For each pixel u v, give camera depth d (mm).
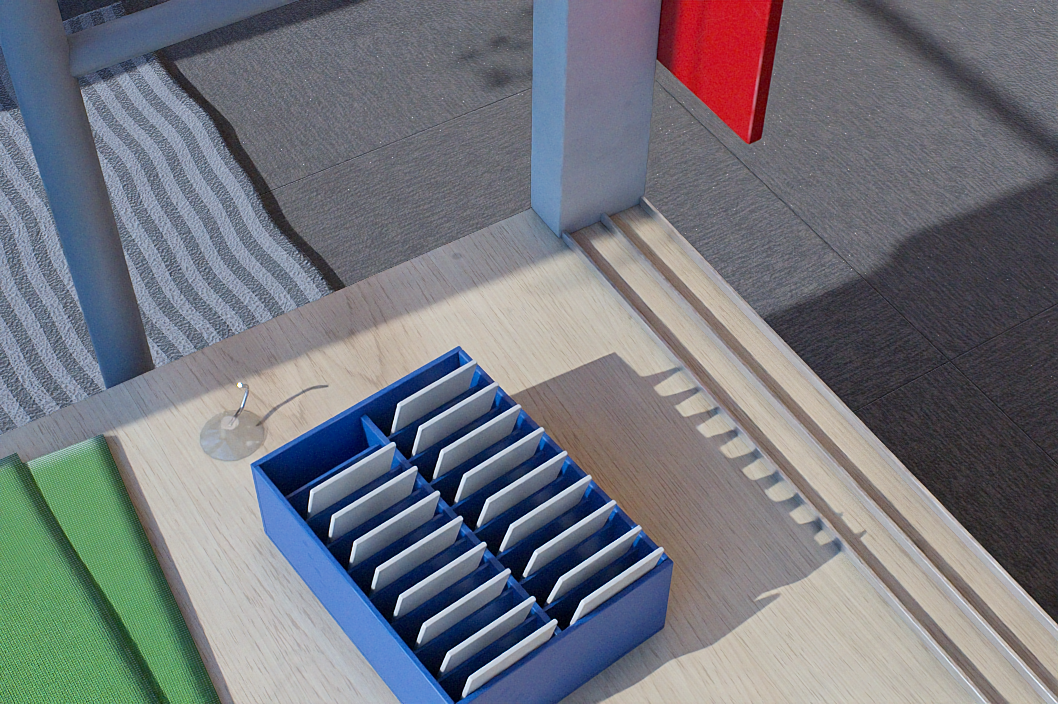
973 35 2001
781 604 915
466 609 824
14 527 937
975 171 1830
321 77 1933
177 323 1652
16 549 926
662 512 958
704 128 1876
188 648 885
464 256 1101
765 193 1802
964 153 1851
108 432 995
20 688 866
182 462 979
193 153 1827
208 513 954
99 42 876
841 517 956
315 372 1029
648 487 970
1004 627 906
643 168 1111
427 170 1822
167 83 1904
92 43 874
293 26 2000
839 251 1741
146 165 1815
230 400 1013
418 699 834
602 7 977
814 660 890
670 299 1075
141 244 1730
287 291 1683
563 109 1022
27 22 831
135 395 1015
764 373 1032
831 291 1700
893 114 1896
